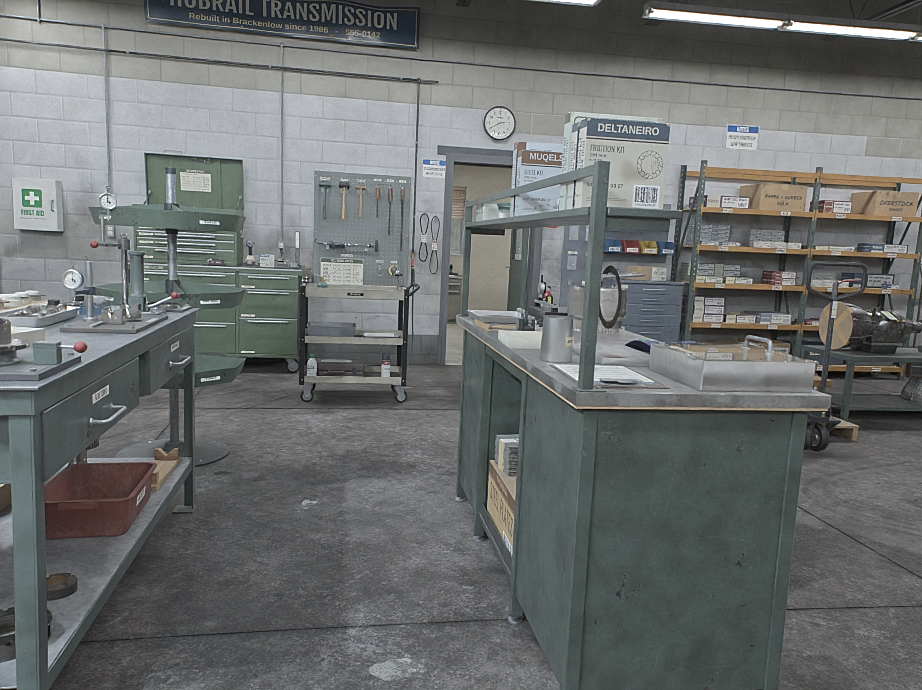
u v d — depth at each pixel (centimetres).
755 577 186.1
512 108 702.8
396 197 696.8
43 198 633.7
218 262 618.8
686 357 182.2
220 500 332.7
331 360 558.1
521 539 227.9
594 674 182.6
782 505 184.1
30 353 184.6
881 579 284.3
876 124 768.1
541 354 211.1
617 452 174.5
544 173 235.9
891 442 500.9
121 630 223.1
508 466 269.5
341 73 666.5
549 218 195.1
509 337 234.7
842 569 291.3
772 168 756.5
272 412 501.7
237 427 458.9
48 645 173.3
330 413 506.2
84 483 264.6
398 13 665.6
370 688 199.0
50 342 162.5
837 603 262.4
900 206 741.0
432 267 712.8
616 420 173.2
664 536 180.1
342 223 689.6
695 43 723.1
